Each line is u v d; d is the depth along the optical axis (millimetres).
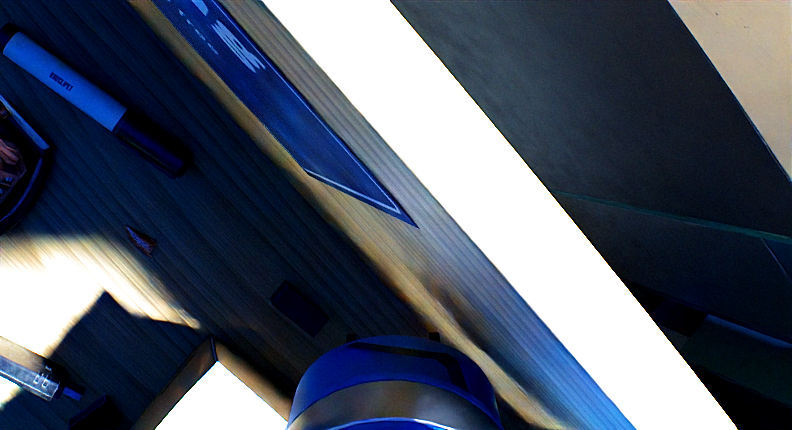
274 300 426
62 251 409
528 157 1108
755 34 509
